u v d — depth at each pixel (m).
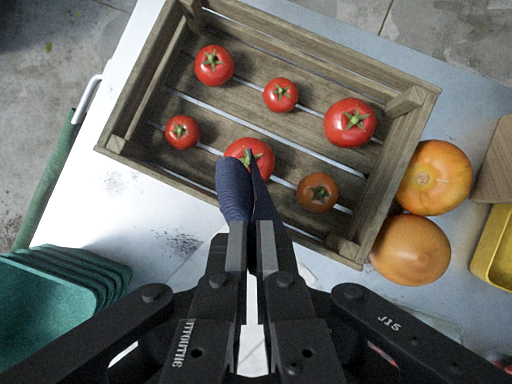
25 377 0.074
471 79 0.475
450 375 0.074
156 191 0.473
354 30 0.480
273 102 0.435
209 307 0.094
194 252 0.466
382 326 0.087
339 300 0.096
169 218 0.471
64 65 1.384
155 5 0.486
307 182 0.425
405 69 0.477
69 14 1.394
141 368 0.098
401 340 0.083
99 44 1.386
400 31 1.373
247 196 0.195
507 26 1.369
